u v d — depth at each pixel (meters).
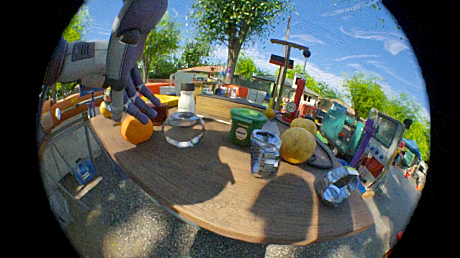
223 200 0.115
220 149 0.210
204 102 0.362
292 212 0.104
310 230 0.076
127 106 0.114
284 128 0.397
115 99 0.077
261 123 0.209
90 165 0.458
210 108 0.365
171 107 0.405
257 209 0.108
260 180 0.153
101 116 0.218
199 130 0.266
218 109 0.359
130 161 0.124
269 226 0.088
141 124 0.156
